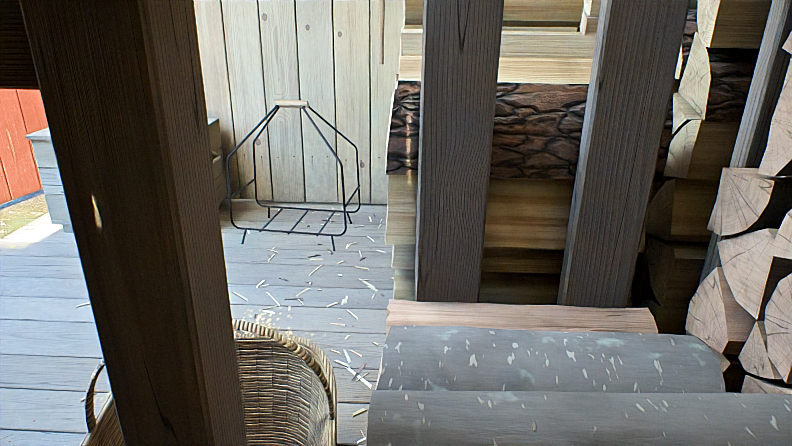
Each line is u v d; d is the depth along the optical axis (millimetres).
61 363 1251
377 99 2059
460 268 614
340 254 1808
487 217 628
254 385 1000
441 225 595
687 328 589
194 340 314
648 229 700
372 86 2041
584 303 624
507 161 592
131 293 302
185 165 290
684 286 648
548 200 624
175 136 277
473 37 518
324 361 912
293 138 2133
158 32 256
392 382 479
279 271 1690
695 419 326
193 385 325
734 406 335
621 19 505
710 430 321
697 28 636
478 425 323
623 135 547
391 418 326
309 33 1978
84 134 267
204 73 2051
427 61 528
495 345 503
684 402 338
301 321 1429
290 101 1767
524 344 504
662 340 511
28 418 1086
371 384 1198
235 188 2226
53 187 1866
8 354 1286
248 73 2043
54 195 1878
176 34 275
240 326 714
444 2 507
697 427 322
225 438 367
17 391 1160
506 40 833
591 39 827
